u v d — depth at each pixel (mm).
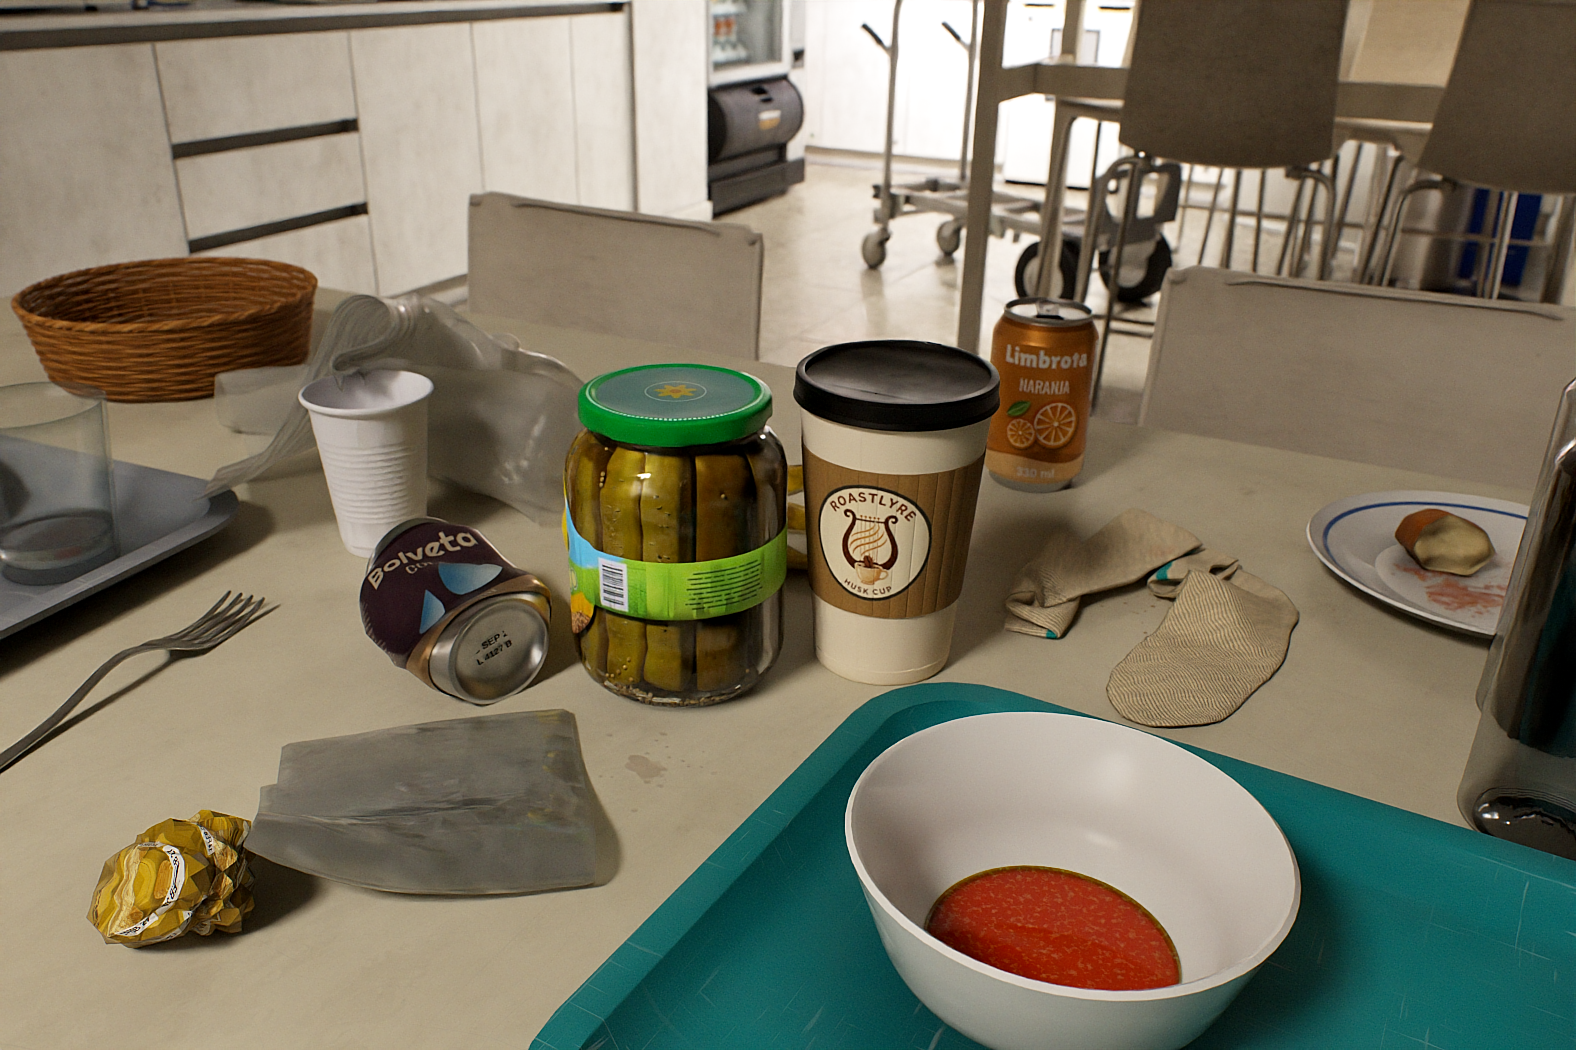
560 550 733
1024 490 826
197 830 437
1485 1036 414
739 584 554
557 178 4293
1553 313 1026
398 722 570
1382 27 3043
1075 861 462
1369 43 3059
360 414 668
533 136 4134
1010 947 426
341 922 455
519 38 3977
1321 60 2243
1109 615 677
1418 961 444
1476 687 619
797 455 877
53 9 2862
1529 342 1040
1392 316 1081
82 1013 414
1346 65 3688
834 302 4139
